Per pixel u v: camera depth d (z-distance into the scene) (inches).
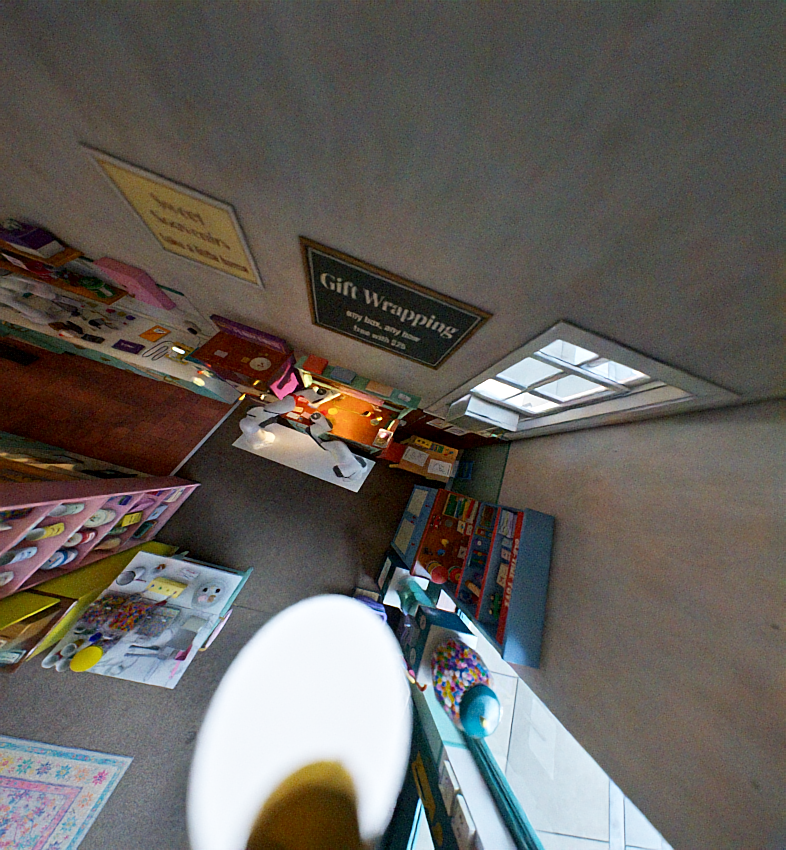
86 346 70.60
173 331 78.67
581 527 49.97
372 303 40.91
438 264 30.83
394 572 82.22
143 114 24.73
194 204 32.80
